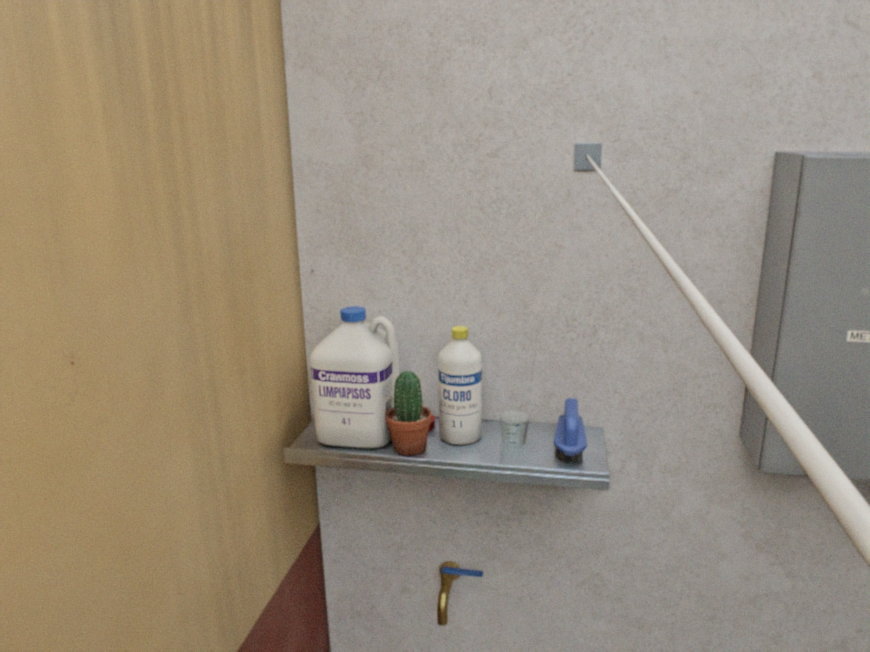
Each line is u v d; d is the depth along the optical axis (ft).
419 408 4.081
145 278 2.851
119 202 2.657
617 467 4.518
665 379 4.274
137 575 2.866
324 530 5.148
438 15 3.898
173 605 3.153
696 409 4.292
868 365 3.500
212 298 3.415
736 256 3.969
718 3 3.597
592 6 3.725
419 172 4.193
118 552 2.733
